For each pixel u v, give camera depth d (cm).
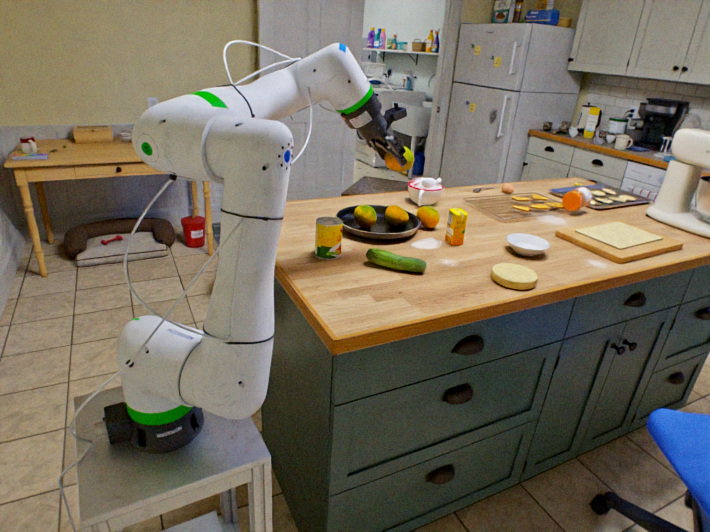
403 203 183.6
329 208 172.8
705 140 167.6
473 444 140.3
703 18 292.2
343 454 115.9
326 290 115.4
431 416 126.6
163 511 85.6
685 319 171.8
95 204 360.2
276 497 165.2
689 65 303.9
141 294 288.5
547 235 160.2
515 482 162.7
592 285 129.1
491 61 397.0
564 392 153.4
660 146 334.3
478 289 120.5
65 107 326.4
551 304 128.5
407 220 155.8
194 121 74.1
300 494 144.7
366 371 107.4
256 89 98.6
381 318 105.0
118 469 87.6
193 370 80.6
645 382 176.6
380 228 156.4
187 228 347.9
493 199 190.3
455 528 158.0
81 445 92.2
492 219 172.3
